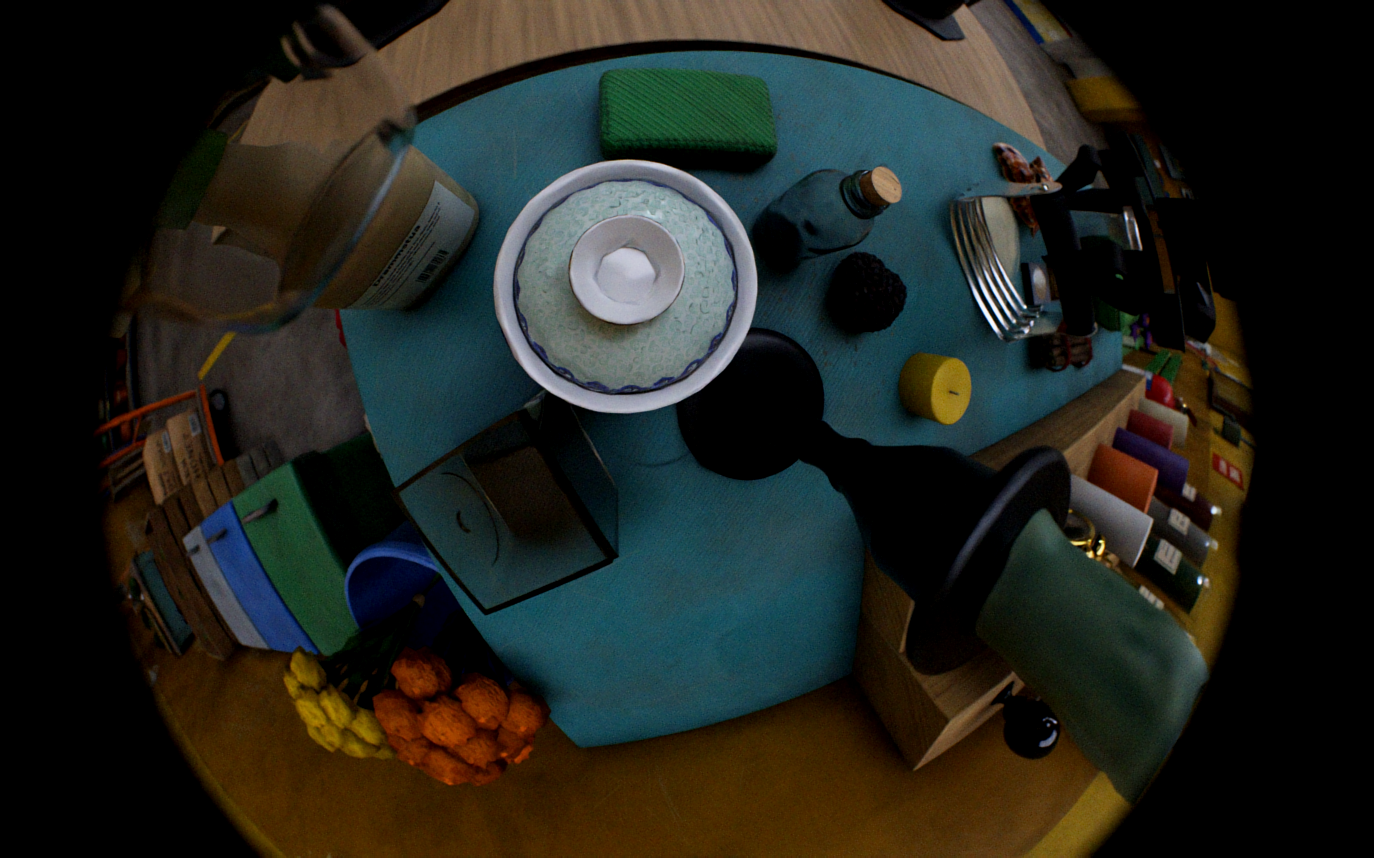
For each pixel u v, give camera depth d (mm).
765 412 179
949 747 199
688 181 116
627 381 134
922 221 193
